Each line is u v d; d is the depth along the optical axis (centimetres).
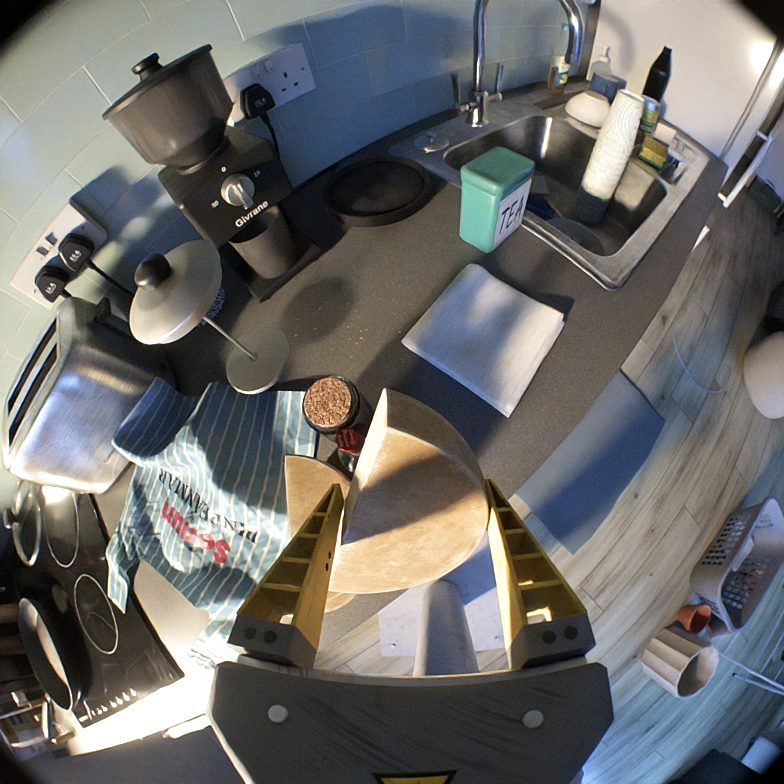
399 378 36.7
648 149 41.8
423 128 52.4
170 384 38.0
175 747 61.2
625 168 46.9
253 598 9.5
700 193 40.5
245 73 25.4
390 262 41.7
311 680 6.7
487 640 97.3
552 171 63.5
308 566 11.3
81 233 26.0
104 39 9.9
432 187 45.7
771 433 95.5
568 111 51.5
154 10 10.8
